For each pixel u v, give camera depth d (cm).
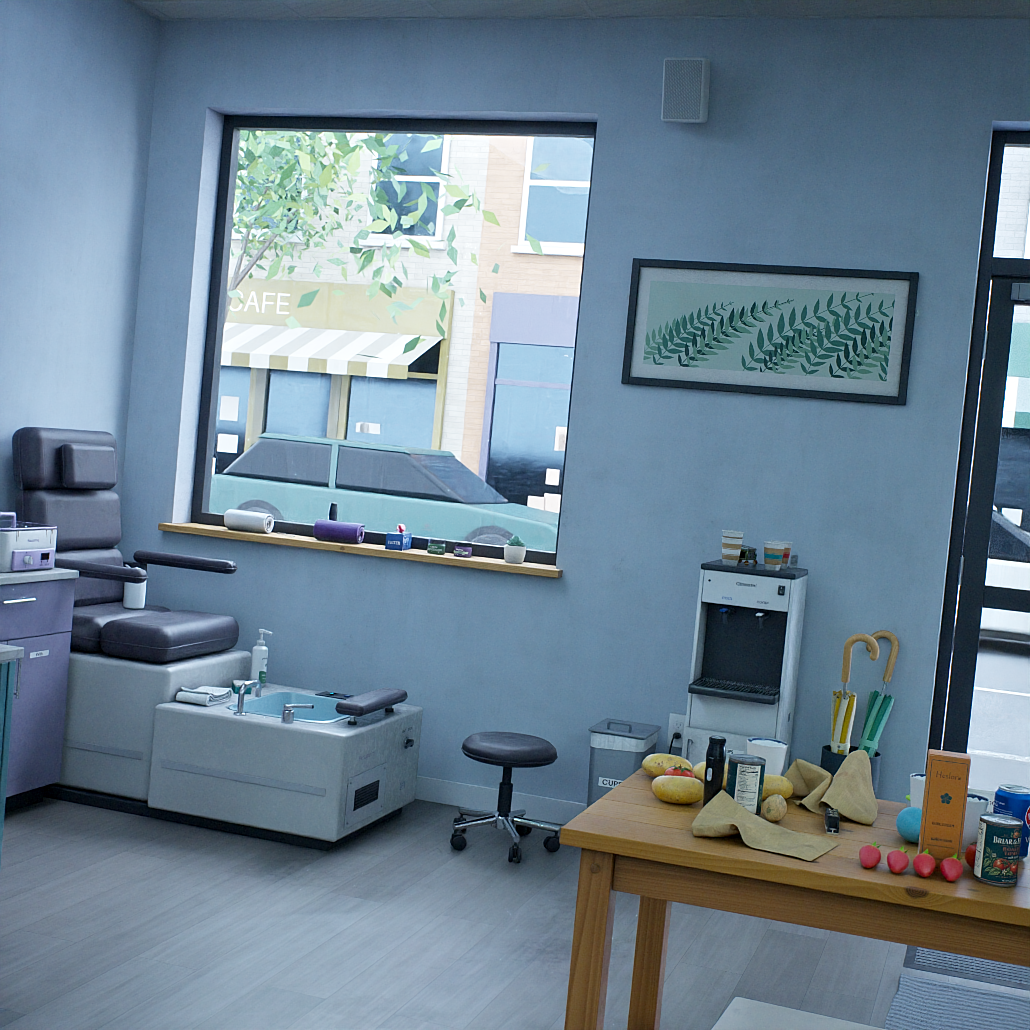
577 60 548.7
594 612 549.9
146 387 608.4
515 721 560.2
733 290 530.5
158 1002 350.5
